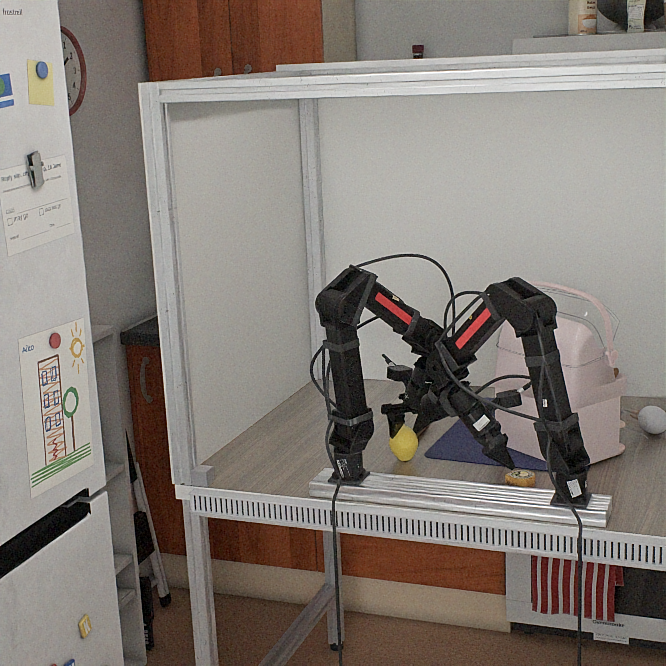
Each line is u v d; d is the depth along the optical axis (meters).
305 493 2.376
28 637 2.067
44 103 2.041
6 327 1.965
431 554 3.397
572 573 3.143
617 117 2.762
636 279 2.841
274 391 2.945
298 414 2.893
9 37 1.939
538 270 2.925
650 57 2.664
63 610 2.171
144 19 3.574
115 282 3.522
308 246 3.097
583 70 1.943
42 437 2.079
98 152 3.399
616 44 2.982
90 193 3.368
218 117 2.576
